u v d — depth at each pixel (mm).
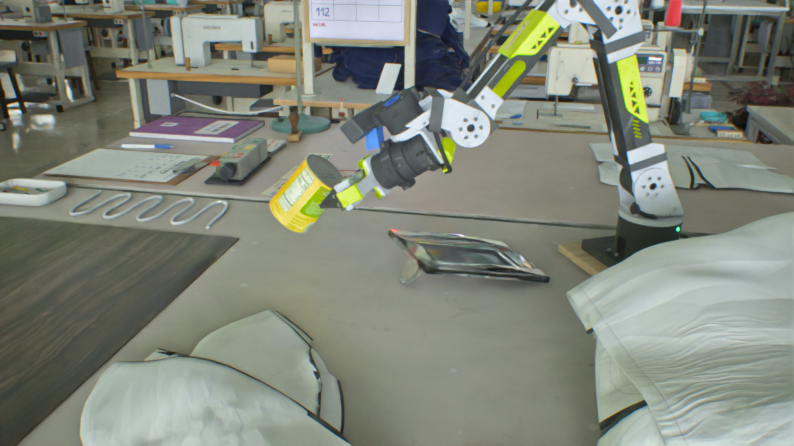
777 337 555
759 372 515
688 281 631
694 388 507
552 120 2663
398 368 821
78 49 6240
